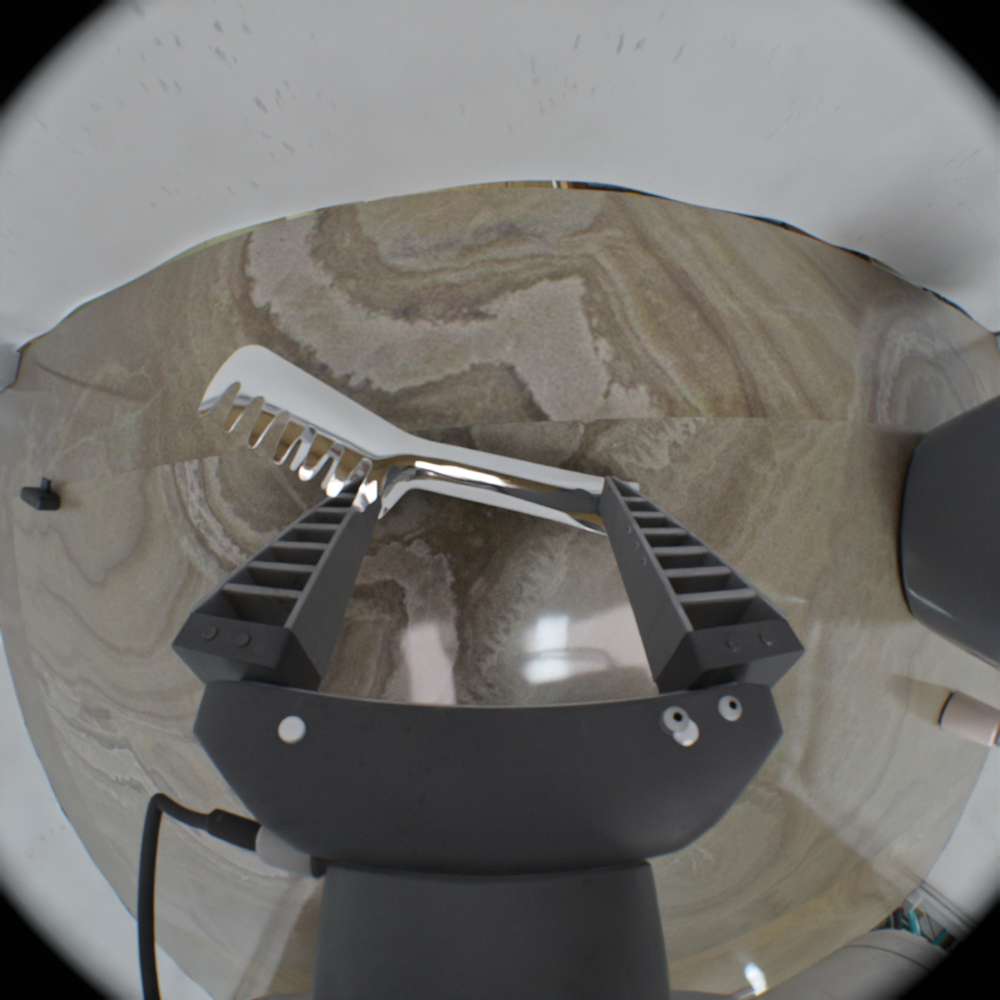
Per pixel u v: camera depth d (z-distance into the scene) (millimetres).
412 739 58
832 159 133
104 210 117
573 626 200
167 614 189
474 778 53
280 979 171
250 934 175
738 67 90
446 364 203
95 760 177
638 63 107
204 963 162
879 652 209
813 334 215
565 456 203
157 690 186
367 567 197
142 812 178
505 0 73
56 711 176
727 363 210
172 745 185
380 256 203
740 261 214
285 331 200
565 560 201
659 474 204
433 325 203
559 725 62
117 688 184
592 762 55
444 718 62
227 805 185
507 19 84
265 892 181
